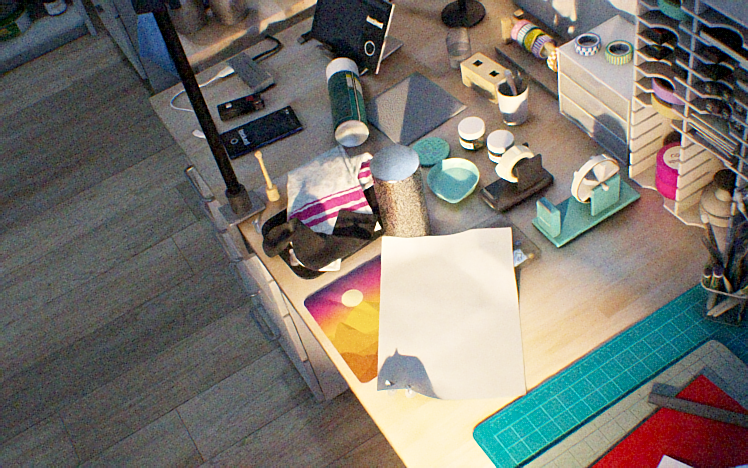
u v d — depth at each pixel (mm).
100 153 2965
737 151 1228
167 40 1330
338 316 1428
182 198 2763
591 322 1343
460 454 1244
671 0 1232
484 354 1339
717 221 1400
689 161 1360
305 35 1902
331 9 1816
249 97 1785
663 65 1323
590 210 1465
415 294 1428
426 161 1602
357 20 1771
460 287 1422
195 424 2240
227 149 1715
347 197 1562
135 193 2814
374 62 1758
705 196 1406
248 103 1778
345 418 2178
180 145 1780
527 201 1515
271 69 1862
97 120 3078
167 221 2710
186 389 2311
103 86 3195
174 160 2881
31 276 2662
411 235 1466
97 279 2609
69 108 3148
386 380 1328
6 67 3348
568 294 1382
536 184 1514
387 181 1370
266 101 1799
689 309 1325
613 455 1197
